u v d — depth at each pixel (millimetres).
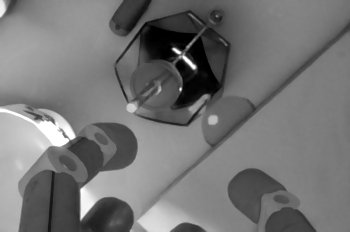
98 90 497
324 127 441
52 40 493
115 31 465
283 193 275
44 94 510
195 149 491
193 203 487
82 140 247
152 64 401
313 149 449
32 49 500
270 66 455
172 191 489
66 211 202
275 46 450
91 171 240
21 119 499
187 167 498
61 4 482
